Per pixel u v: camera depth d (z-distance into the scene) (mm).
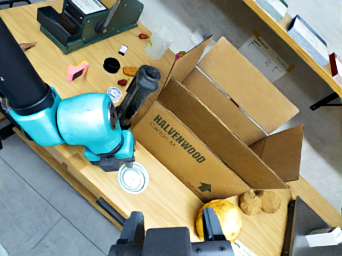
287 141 648
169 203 668
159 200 657
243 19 860
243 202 770
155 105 589
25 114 305
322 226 895
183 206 686
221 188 642
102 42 881
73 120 326
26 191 1243
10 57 256
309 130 971
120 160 457
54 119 337
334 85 618
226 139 491
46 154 1215
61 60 736
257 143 774
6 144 1312
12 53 257
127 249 165
